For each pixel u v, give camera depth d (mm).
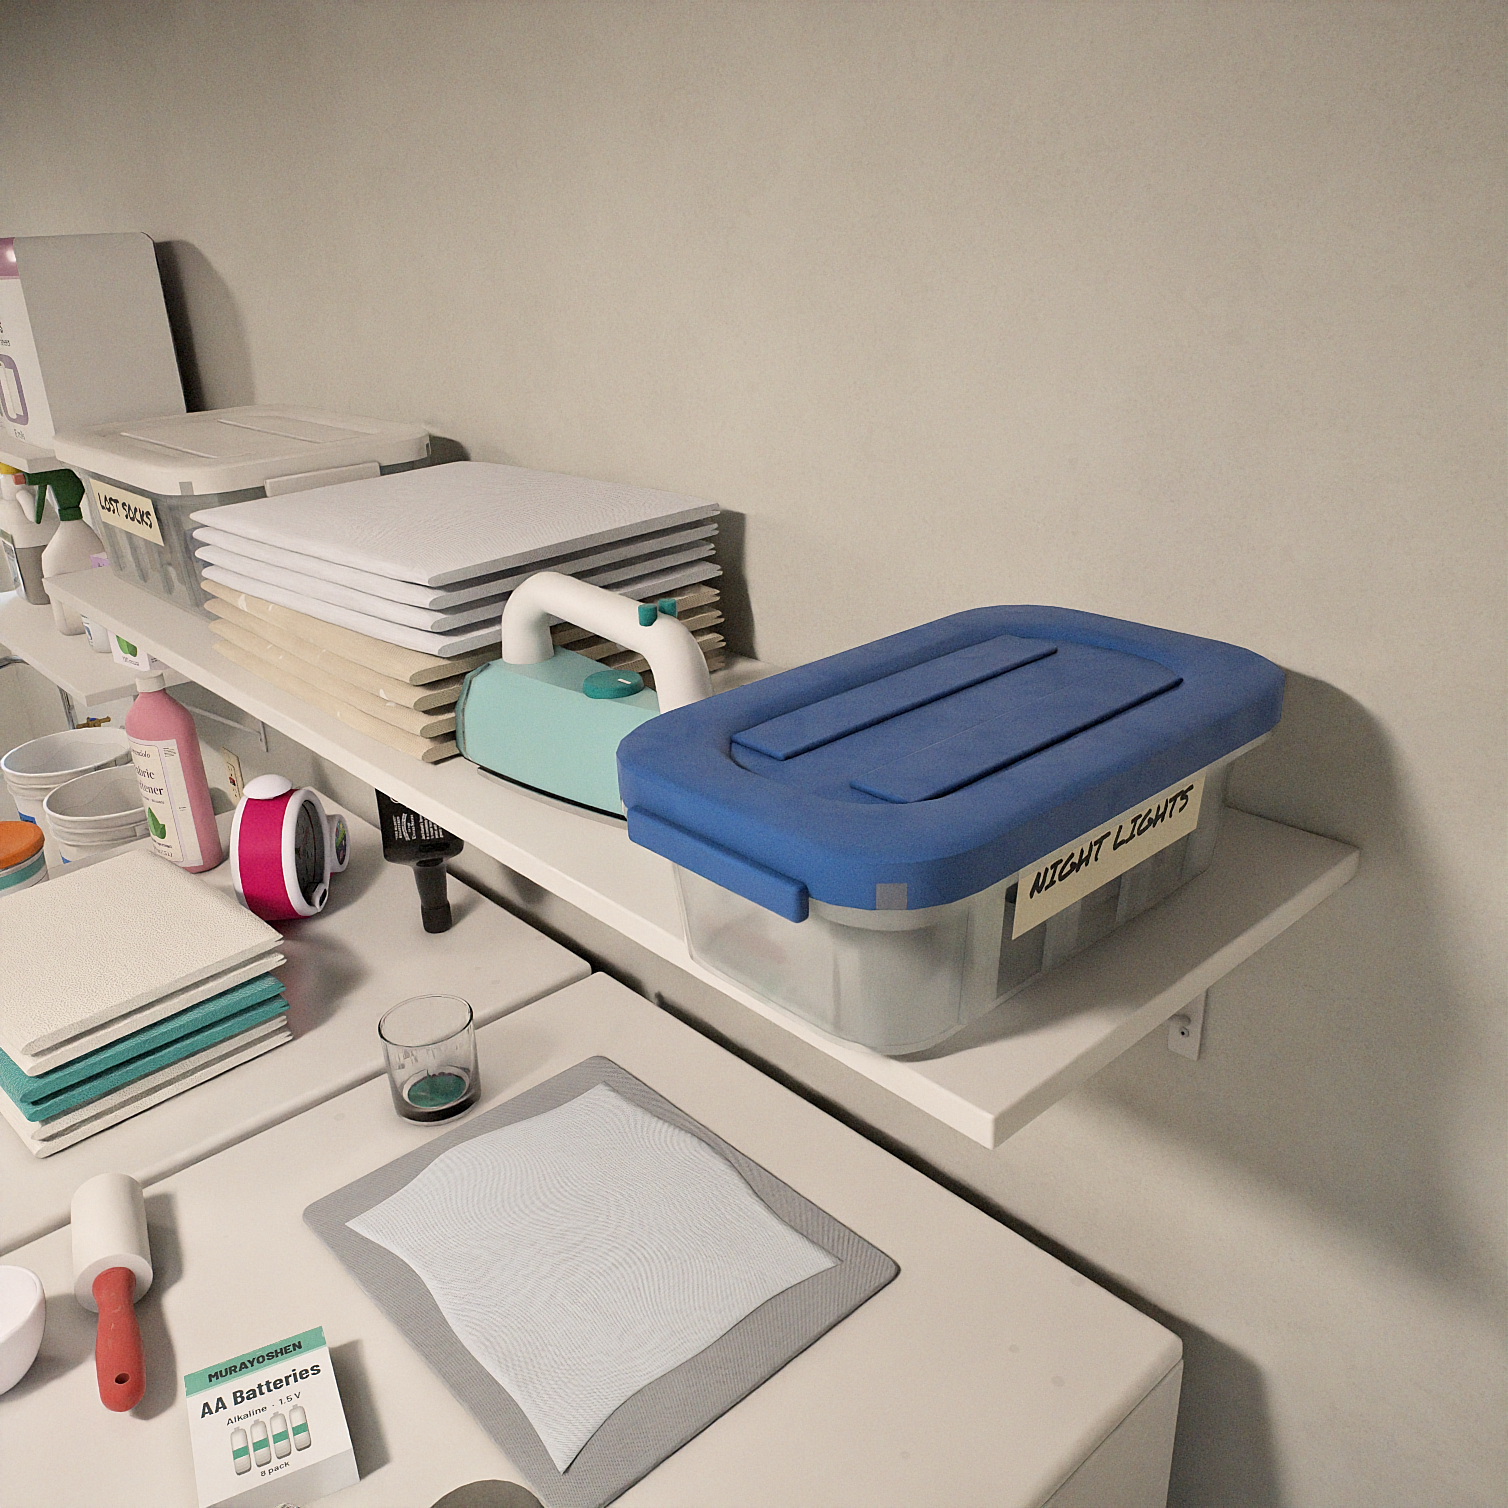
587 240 1180
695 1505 796
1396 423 708
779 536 1102
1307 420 743
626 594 1045
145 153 1871
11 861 1424
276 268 1663
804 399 1035
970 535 950
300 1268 990
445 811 897
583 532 1007
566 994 1328
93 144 2012
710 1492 803
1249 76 713
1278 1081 886
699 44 1010
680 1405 856
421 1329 923
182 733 1547
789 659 1138
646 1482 811
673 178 1074
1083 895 643
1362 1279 881
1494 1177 789
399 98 1342
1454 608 713
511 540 986
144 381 1856
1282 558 778
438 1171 1073
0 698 3516
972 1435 834
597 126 1126
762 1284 949
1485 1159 790
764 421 1076
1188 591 831
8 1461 841
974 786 590
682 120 1047
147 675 1543
